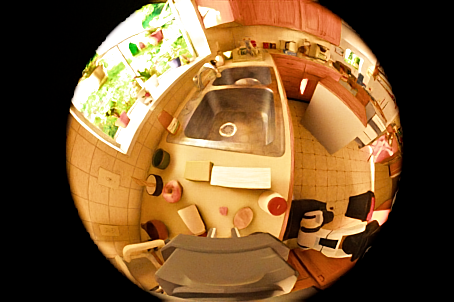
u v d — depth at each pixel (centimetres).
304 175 100.9
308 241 27.1
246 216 23.0
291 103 153.2
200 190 28.8
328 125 84.7
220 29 59.3
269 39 89.0
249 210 23.4
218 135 59.3
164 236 18.9
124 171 22.8
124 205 19.0
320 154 105.7
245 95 52.5
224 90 52.0
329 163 96.6
